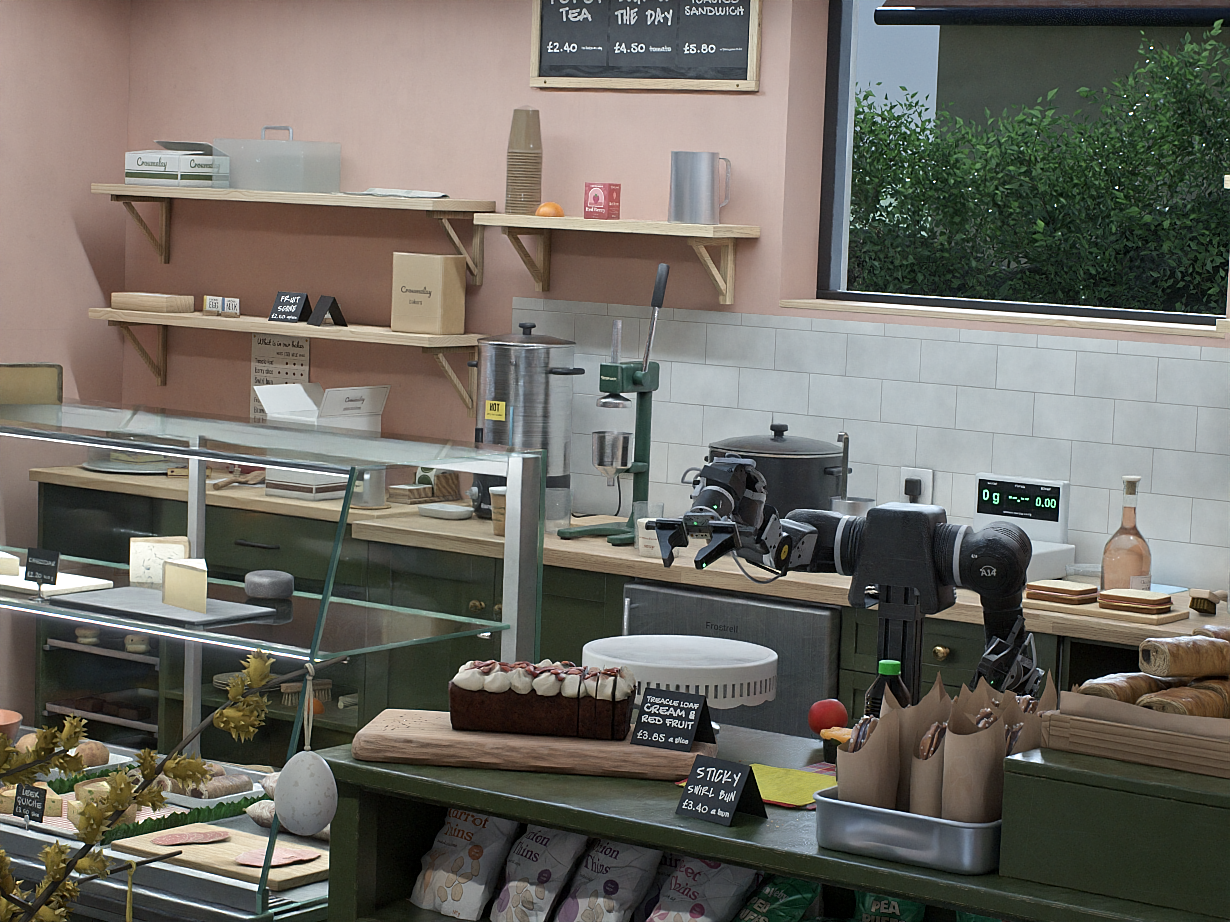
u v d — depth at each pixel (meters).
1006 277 11.332
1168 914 3.537
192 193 7.851
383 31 7.757
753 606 6.451
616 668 4.336
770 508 4.588
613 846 4.199
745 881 4.054
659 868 4.227
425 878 4.366
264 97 8.019
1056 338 6.640
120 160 8.319
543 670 4.303
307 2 7.907
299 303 7.794
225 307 7.915
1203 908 3.540
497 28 7.534
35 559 4.880
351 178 7.853
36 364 5.283
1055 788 3.649
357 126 7.829
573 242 7.432
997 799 3.739
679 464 7.271
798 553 4.726
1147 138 11.649
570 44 7.383
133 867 2.403
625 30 7.281
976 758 3.701
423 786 4.158
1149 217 11.167
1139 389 6.527
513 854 4.299
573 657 6.812
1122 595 5.995
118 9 8.260
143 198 8.161
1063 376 6.636
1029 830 3.674
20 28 7.977
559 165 7.444
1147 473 6.528
